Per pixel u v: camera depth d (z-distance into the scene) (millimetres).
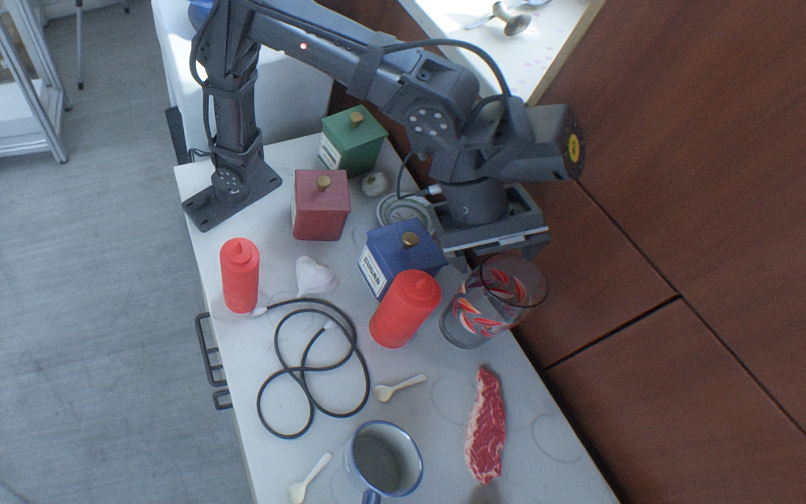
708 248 438
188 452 1390
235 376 725
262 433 675
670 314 488
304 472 640
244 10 515
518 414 640
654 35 442
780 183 376
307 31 491
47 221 1955
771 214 386
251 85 666
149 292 1701
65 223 1935
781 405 414
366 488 566
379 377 693
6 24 2495
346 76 518
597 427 617
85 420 1486
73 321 1683
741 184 402
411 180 873
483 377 663
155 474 1371
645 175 480
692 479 505
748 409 436
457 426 643
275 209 883
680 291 472
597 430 618
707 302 450
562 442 615
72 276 1788
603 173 526
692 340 472
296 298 780
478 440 622
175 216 1870
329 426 667
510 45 669
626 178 501
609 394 586
